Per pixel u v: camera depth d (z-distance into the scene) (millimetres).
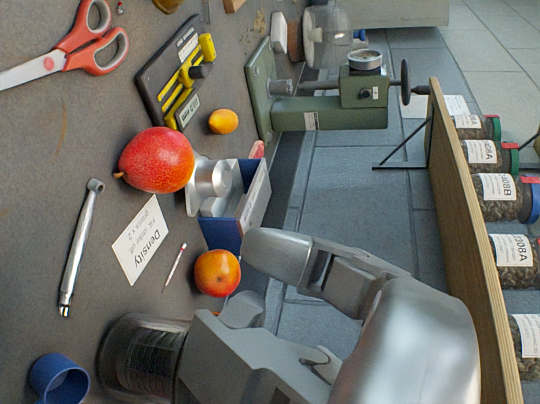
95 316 345
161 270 468
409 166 901
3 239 246
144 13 414
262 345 116
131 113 403
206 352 117
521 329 399
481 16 1730
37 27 267
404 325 98
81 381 280
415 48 1489
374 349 92
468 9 1843
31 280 271
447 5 1426
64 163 308
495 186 575
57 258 300
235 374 105
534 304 574
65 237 310
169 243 489
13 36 246
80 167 328
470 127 762
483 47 1416
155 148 364
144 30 417
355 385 83
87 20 323
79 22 303
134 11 395
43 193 285
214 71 622
